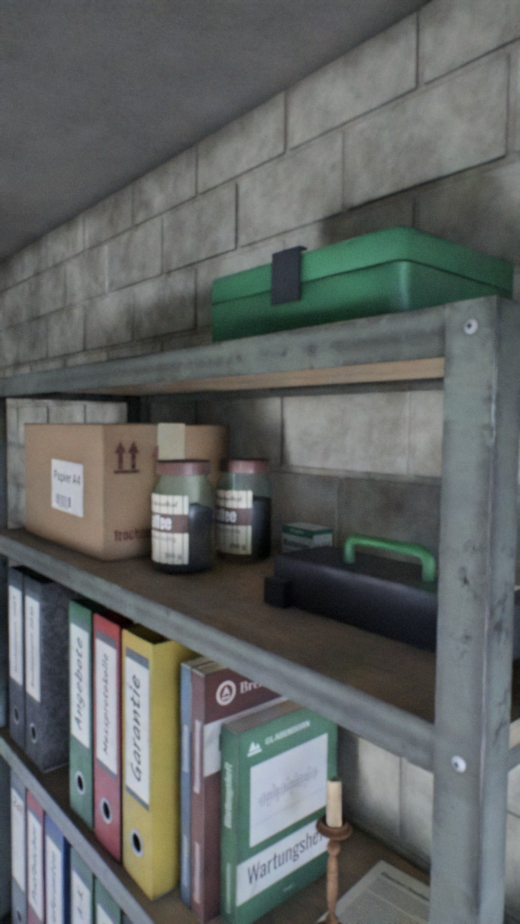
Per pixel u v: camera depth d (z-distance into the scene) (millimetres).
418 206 793
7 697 1178
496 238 708
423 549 580
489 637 382
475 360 379
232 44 853
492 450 373
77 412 1597
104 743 832
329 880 679
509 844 718
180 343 1218
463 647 391
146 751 745
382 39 822
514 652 520
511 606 399
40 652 1005
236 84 953
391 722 441
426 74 773
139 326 1340
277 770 729
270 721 718
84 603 925
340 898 753
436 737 409
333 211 899
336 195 894
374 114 842
